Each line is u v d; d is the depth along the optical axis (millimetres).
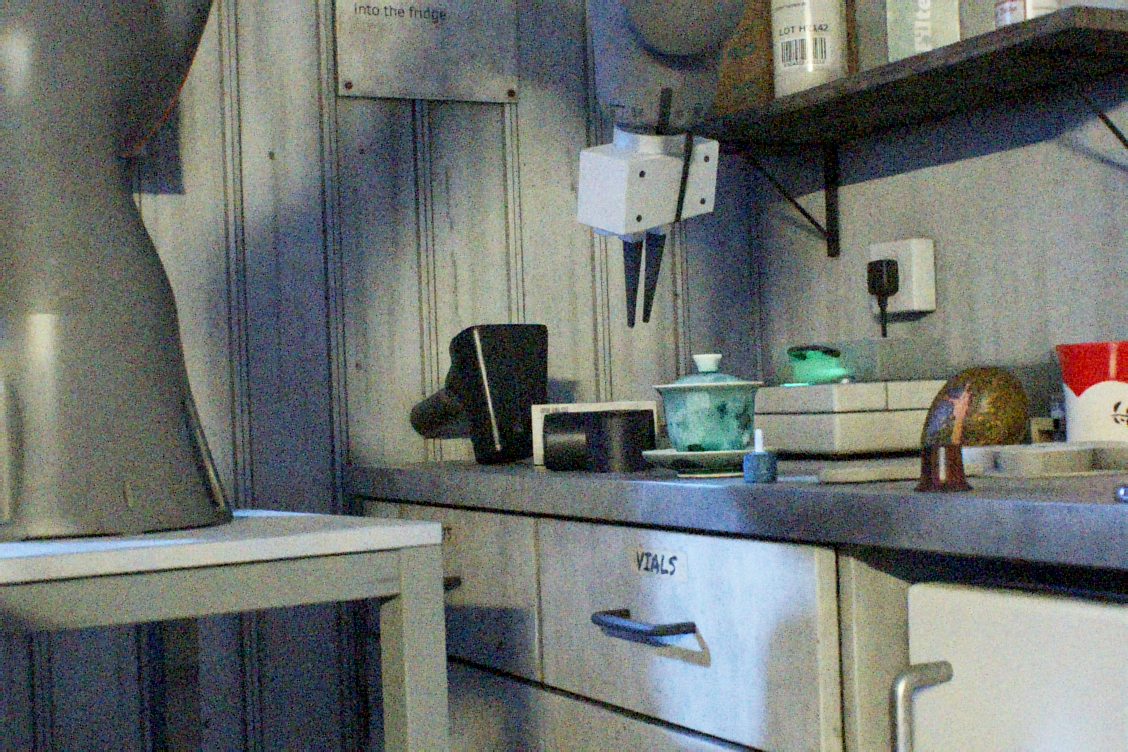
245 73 2049
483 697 1745
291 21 2075
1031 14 1663
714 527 1302
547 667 1606
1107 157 1757
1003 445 1368
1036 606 1056
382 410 2114
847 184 2162
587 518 1501
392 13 2123
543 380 1932
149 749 1974
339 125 2099
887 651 1212
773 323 2323
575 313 2233
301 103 2078
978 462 1275
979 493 1078
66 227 1211
